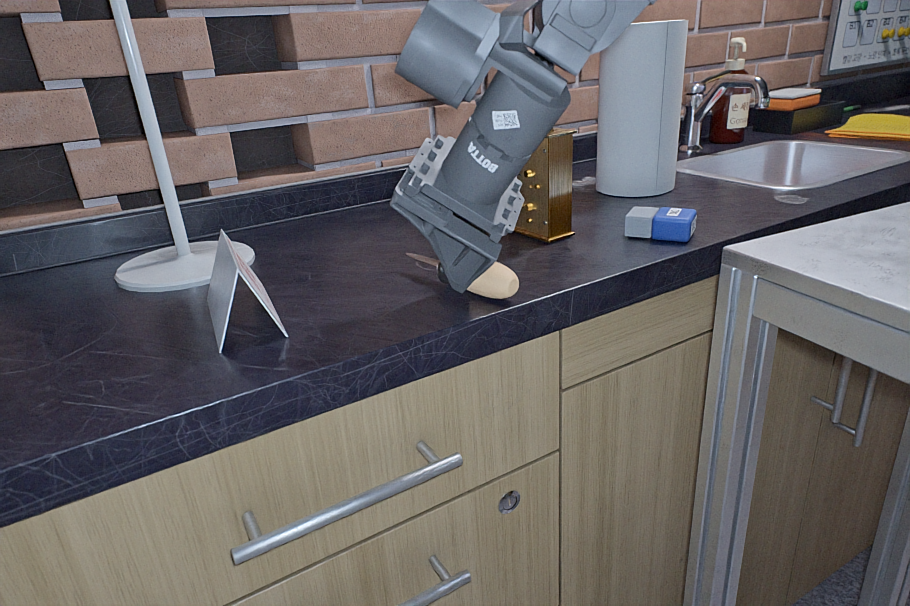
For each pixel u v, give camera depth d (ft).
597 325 2.151
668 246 2.242
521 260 2.202
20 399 1.517
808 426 3.242
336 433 1.730
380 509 1.902
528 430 2.138
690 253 2.186
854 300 1.502
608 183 2.931
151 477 1.495
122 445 1.370
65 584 1.471
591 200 2.884
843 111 4.279
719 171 3.632
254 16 2.861
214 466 1.570
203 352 1.687
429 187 1.610
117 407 1.453
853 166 3.568
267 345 1.703
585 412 2.267
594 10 1.313
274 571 1.770
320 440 1.710
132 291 2.152
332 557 1.869
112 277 2.299
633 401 2.397
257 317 1.882
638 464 2.550
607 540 2.608
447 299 1.920
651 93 2.698
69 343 1.793
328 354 1.631
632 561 2.764
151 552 1.557
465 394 1.934
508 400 2.041
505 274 1.825
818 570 3.948
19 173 2.597
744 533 2.201
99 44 2.354
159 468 1.430
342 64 2.851
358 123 2.965
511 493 2.188
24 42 2.475
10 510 1.295
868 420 3.612
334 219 2.860
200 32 2.512
